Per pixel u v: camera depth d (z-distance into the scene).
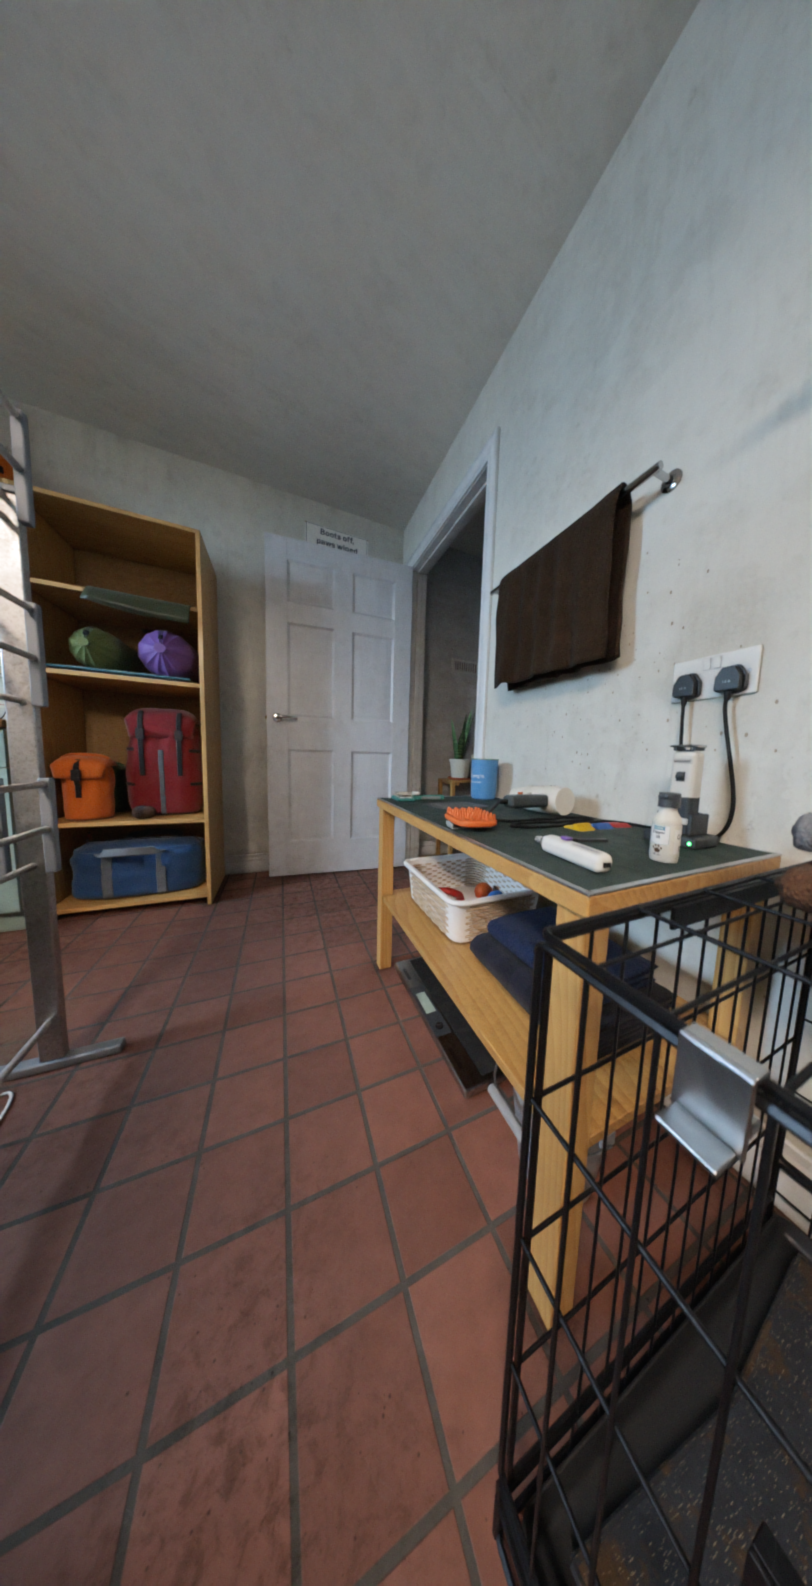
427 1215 0.540
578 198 0.906
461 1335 0.425
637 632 0.797
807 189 0.531
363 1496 0.327
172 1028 0.890
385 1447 0.352
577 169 0.861
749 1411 0.355
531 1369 0.402
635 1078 0.505
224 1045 0.845
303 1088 0.742
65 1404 0.368
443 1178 0.589
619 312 0.829
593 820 0.791
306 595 1.912
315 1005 0.993
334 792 2.075
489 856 0.530
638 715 0.797
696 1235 0.525
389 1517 0.318
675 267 0.711
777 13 0.557
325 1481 0.333
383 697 2.121
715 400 0.649
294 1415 0.368
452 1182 0.584
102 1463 0.337
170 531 1.451
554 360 1.026
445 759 2.594
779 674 0.570
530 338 1.123
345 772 2.086
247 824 2.058
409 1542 0.307
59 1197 0.543
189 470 1.769
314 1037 0.879
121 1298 0.444
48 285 1.109
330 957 1.233
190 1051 0.824
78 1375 0.386
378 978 1.125
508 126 0.805
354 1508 0.321
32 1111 0.671
